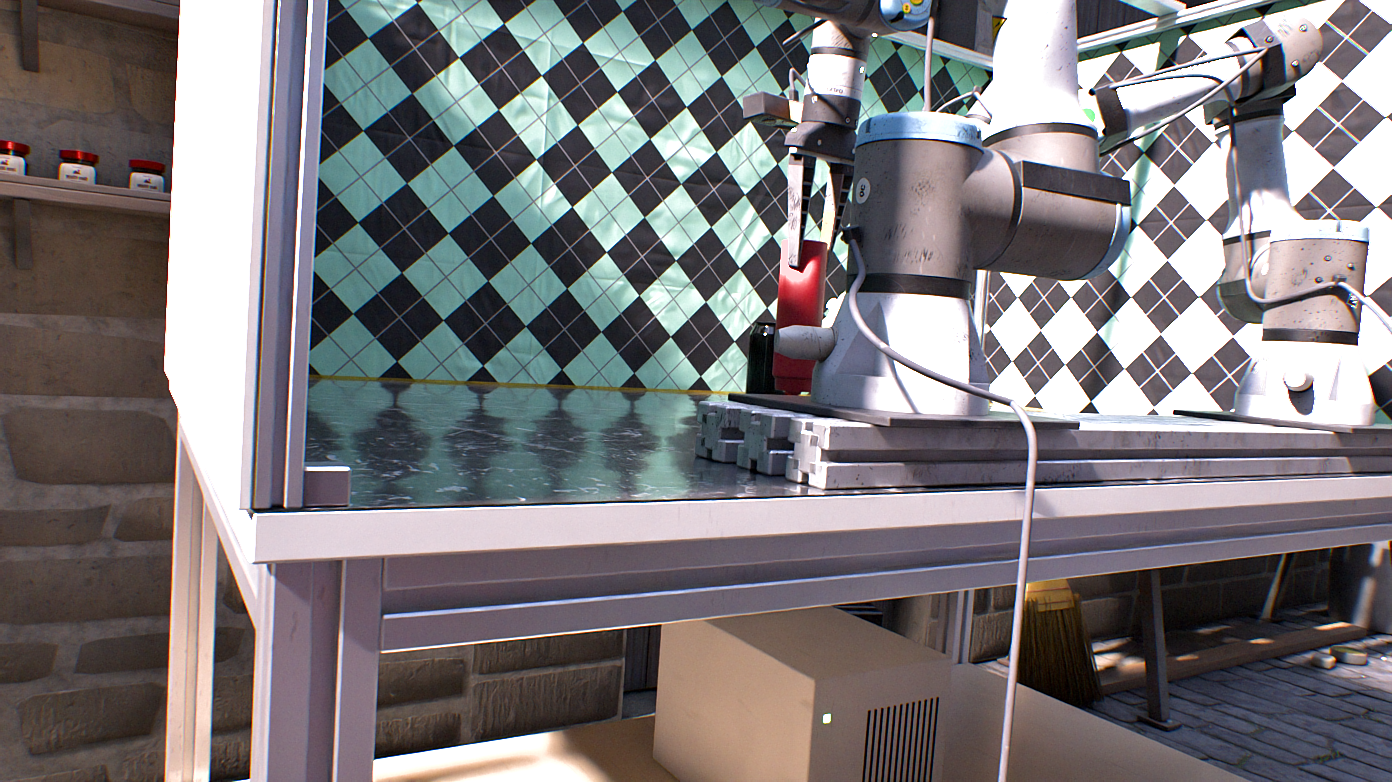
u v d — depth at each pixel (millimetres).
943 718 1168
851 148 1078
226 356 452
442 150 1338
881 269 657
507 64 1377
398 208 1313
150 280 1545
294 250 400
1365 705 2497
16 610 1483
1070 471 689
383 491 462
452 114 1342
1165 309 1578
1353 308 954
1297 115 1407
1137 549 737
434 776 1259
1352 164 1340
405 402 981
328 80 1253
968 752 1459
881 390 638
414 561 443
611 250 1486
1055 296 1768
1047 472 676
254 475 395
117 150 1508
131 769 1584
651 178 1513
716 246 1586
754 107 1048
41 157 1458
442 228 1347
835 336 674
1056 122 703
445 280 1355
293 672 418
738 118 1589
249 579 483
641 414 1045
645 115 1499
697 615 528
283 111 390
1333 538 901
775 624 1259
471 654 1883
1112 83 1002
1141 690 2506
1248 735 2242
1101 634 2940
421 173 1326
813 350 673
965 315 662
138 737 1587
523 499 469
